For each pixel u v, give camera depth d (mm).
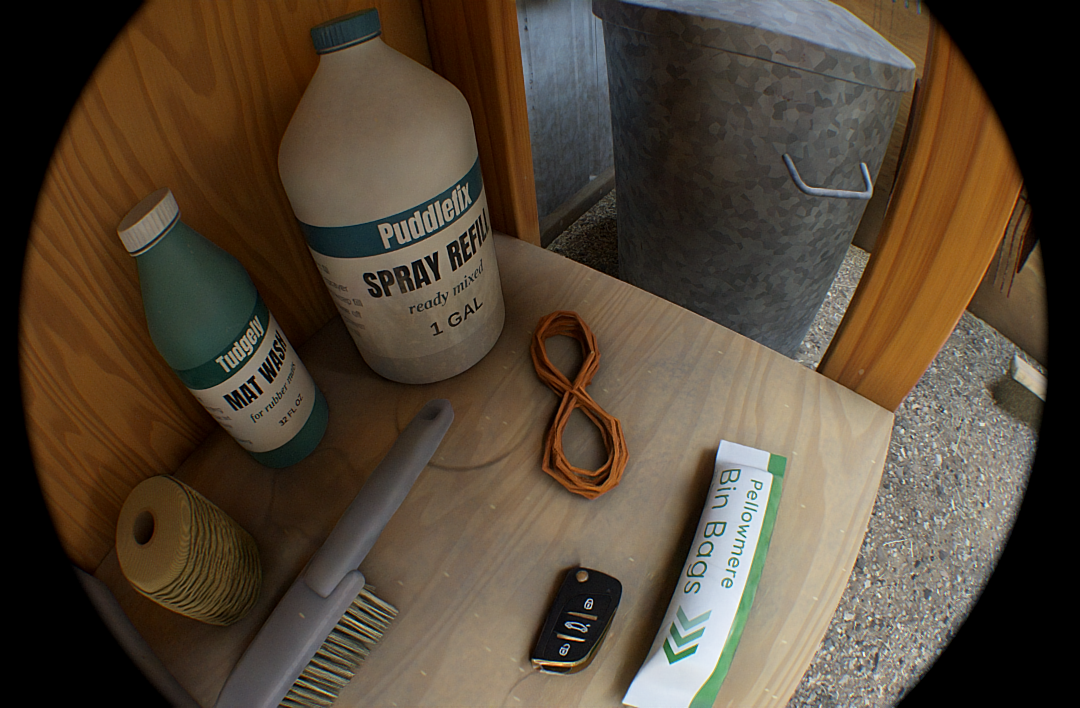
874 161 412
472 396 378
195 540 210
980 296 746
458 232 305
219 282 238
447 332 350
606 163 1194
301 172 242
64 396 216
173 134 237
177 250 212
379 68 234
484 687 227
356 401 383
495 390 380
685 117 440
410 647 247
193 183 272
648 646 238
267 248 359
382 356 362
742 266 542
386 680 230
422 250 292
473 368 397
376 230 269
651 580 268
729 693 205
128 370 273
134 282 257
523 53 774
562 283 457
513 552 290
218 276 238
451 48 377
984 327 761
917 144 189
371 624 245
